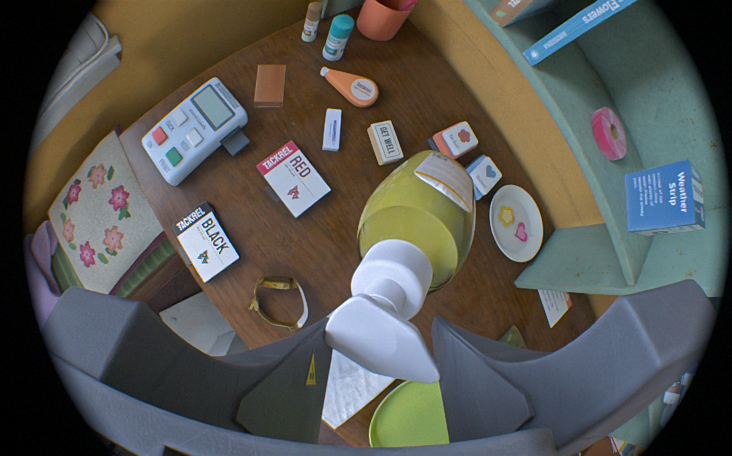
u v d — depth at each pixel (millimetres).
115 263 516
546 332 594
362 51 528
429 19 567
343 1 488
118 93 558
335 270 477
